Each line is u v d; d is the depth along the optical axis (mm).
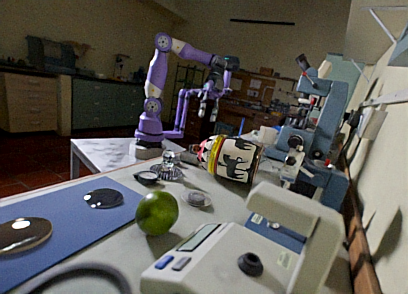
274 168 870
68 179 2010
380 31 957
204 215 466
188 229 412
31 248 302
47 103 2779
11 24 2599
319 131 917
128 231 374
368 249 381
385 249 330
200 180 626
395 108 570
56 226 347
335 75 1940
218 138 620
